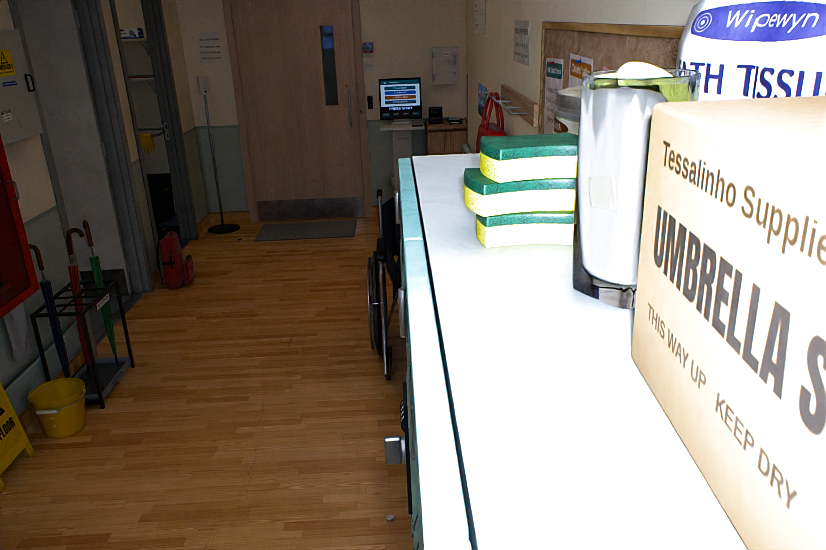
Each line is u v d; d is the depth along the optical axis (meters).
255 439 3.284
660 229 0.332
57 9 4.397
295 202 6.779
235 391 3.716
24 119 3.322
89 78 4.603
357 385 3.726
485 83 3.400
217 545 2.636
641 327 0.366
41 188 3.656
